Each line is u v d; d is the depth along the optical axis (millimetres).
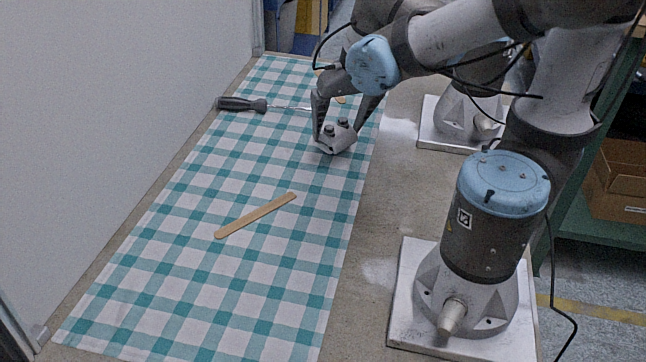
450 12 458
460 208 506
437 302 575
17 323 526
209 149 878
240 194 788
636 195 1447
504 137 580
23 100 506
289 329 601
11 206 515
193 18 841
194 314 614
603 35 461
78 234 634
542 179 487
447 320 536
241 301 631
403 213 765
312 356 574
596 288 1598
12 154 505
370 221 750
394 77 513
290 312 620
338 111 986
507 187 476
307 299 636
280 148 885
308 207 769
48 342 580
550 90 513
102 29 610
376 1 609
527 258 701
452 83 882
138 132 732
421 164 862
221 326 602
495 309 566
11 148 502
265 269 672
